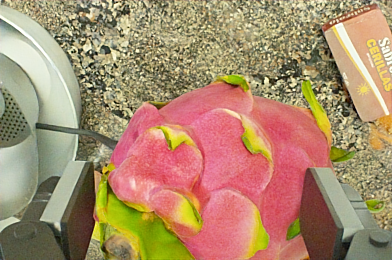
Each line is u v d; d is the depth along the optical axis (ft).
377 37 1.540
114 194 0.469
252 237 0.489
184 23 1.692
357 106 1.665
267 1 1.617
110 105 1.887
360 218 0.427
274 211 0.516
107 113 1.906
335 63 1.686
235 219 0.485
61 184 0.434
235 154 0.498
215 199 0.474
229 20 1.666
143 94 1.846
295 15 1.626
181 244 0.478
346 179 1.904
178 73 1.786
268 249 0.528
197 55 1.743
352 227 0.389
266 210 0.510
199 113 0.522
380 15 1.506
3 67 1.492
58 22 1.750
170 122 0.511
